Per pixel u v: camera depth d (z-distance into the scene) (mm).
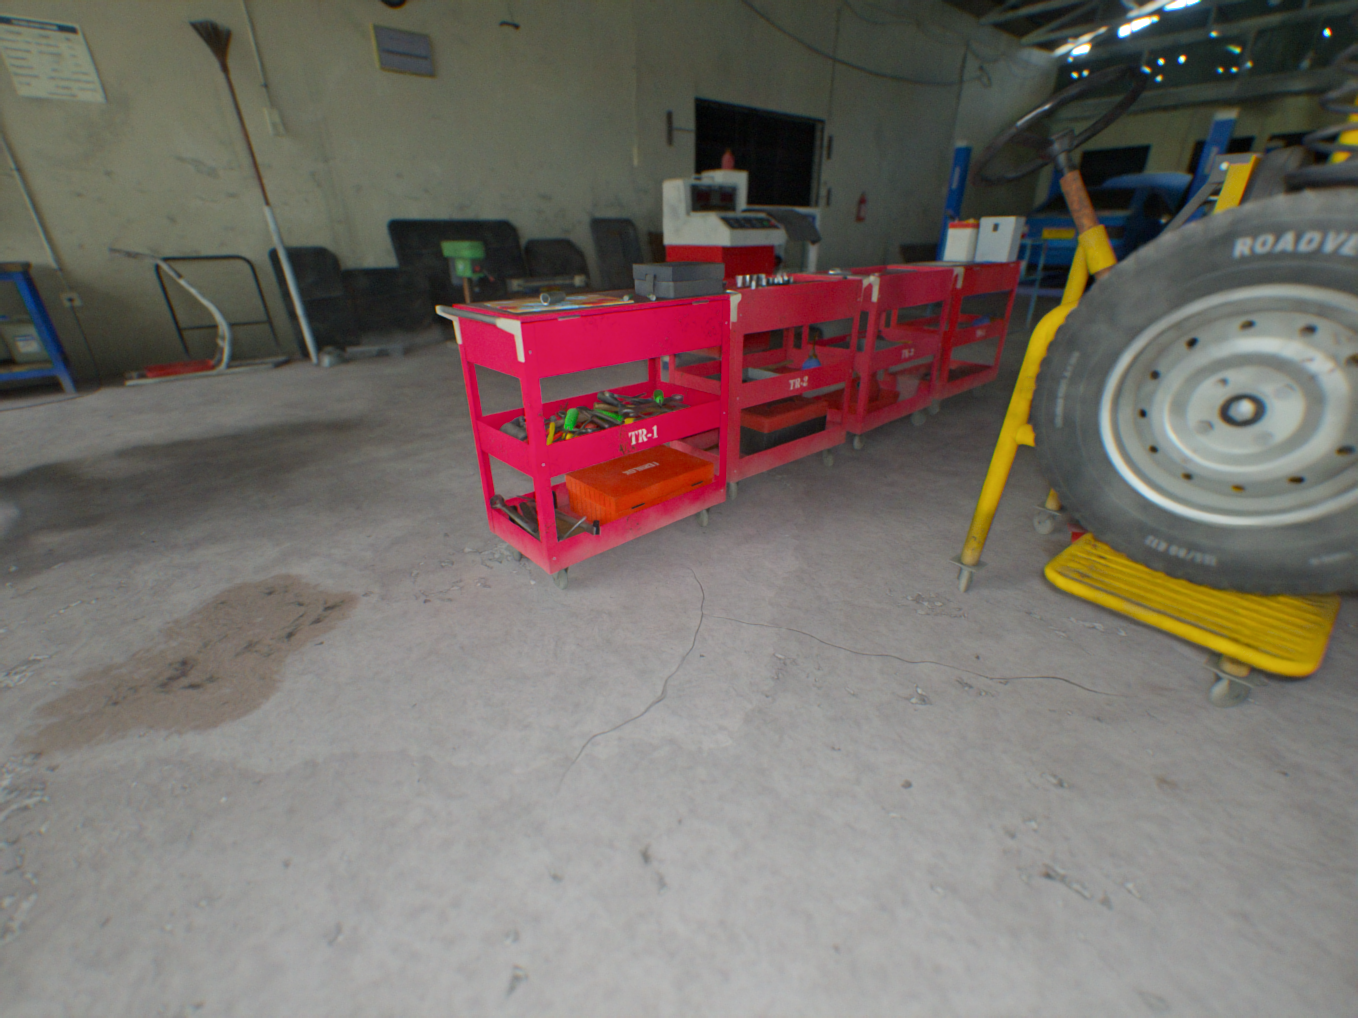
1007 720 1247
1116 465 1014
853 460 2655
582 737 1214
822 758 1161
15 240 3861
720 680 1365
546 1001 798
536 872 959
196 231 4425
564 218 6318
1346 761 1145
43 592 1725
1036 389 1080
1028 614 1588
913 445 2833
